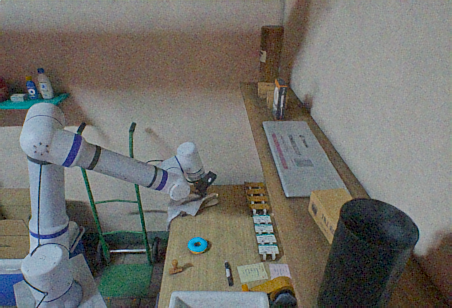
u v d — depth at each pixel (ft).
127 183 7.261
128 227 7.969
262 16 5.556
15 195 6.378
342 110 3.103
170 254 4.929
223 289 4.397
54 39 5.560
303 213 2.358
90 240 8.115
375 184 2.489
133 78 6.000
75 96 6.120
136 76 5.983
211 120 6.550
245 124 6.642
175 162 4.835
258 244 4.969
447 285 1.734
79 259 5.209
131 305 6.741
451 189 1.699
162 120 6.487
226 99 6.327
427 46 1.877
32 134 3.271
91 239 8.099
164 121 6.502
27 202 6.460
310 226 2.235
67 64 5.796
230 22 5.578
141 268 7.565
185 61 5.889
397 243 1.467
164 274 4.597
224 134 6.738
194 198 5.971
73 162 3.543
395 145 2.213
